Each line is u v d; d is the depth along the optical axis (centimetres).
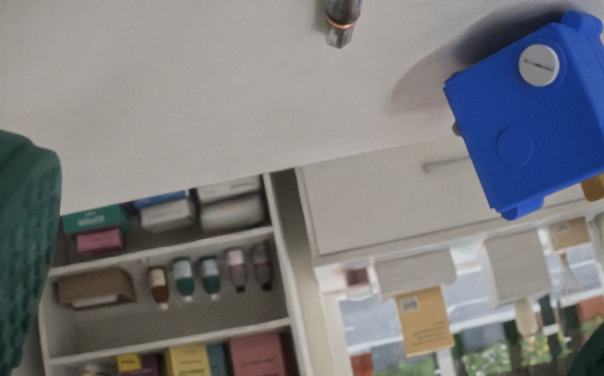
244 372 211.0
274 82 31.7
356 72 32.3
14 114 29.5
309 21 27.2
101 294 215.6
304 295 236.3
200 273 239.1
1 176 6.8
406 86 34.7
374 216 207.8
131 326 235.7
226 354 230.5
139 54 27.1
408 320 216.8
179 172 40.2
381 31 29.0
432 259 215.2
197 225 244.0
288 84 32.2
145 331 234.8
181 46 27.2
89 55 26.3
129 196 42.4
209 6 24.9
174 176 40.6
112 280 217.2
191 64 28.7
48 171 7.8
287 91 32.8
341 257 204.6
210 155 38.6
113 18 24.3
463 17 28.9
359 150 42.3
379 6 27.0
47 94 28.5
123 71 28.1
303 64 30.6
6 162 7.0
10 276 7.1
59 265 234.1
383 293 213.4
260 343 213.4
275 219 213.4
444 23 29.2
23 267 7.7
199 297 236.8
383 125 39.2
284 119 35.9
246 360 212.1
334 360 237.7
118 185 40.3
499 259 213.6
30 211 7.4
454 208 206.5
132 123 32.9
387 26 28.6
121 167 37.8
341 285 242.2
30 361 219.6
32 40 24.4
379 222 207.2
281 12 26.2
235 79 30.7
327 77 32.2
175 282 238.9
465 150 211.3
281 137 38.1
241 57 28.9
